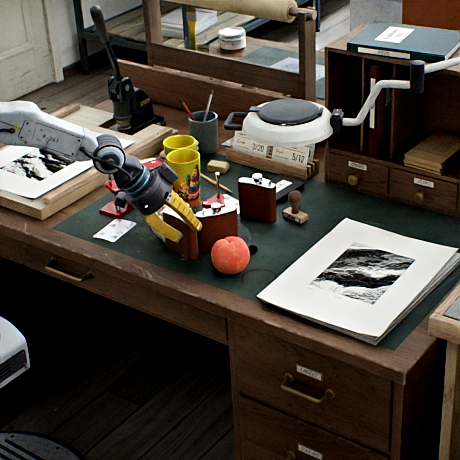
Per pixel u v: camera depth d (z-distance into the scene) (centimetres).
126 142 272.3
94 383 307.8
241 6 277.6
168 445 282.1
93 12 260.7
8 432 252.6
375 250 221.3
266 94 277.7
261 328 204.4
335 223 235.7
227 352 318.4
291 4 271.6
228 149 265.6
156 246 230.3
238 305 208.1
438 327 175.7
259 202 235.6
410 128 245.9
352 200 245.1
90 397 302.0
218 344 322.3
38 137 191.0
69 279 241.6
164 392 302.5
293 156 256.4
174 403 297.9
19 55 504.3
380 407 198.5
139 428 288.9
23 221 243.6
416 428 205.2
